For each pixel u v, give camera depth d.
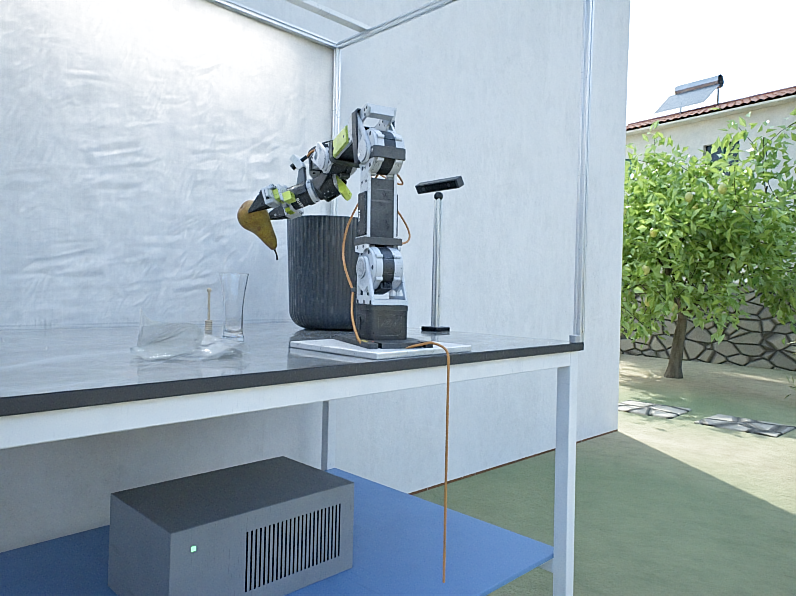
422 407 2.604
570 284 3.431
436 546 1.494
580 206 1.460
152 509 1.185
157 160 1.709
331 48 2.125
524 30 3.057
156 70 1.702
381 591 1.269
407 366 1.035
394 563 1.398
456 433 2.765
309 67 2.069
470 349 1.175
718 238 5.510
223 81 1.846
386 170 1.176
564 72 3.329
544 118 3.205
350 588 1.279
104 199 1.613
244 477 1.389
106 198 1.617
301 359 0.987
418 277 2.567
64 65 1.541
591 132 3.551
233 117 1.872
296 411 2.149
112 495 1.265
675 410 4.548
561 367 1.459
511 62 2.989
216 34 1.827
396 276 1.163
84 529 1.675
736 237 5.184
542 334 3.243
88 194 1.586
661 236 6.108
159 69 1.709
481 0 2.814
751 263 5.194
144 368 0.846
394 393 2.485
